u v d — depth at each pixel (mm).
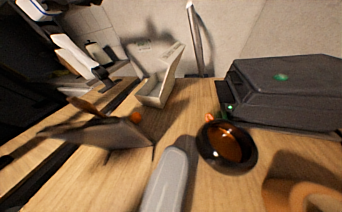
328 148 156
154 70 988
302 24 274
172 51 201
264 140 181
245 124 205
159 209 109
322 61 160
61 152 303
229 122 163
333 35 209
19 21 955
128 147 193
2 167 266
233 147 172
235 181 144
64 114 432
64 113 439
